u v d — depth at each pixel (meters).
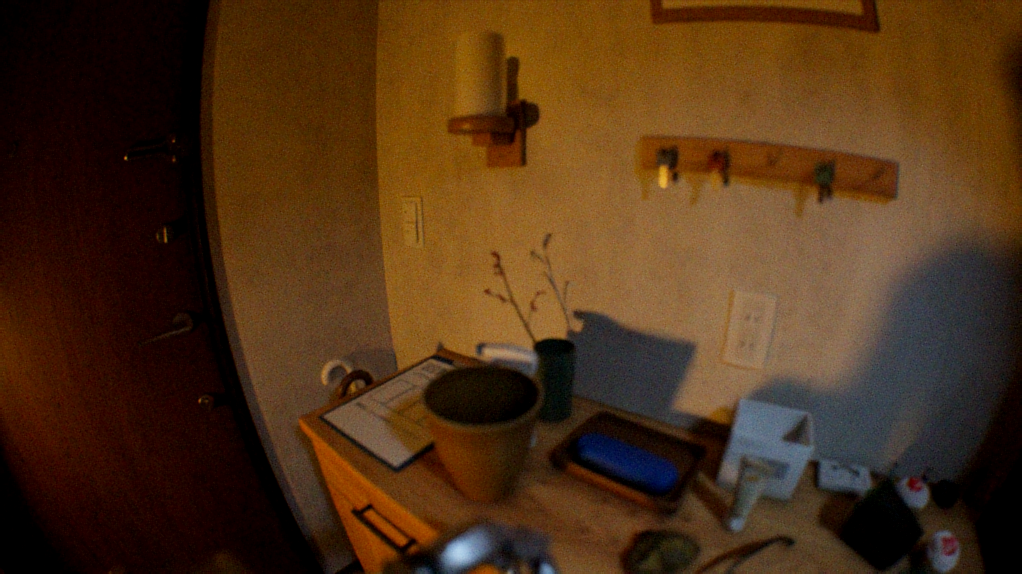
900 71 0.297
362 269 0.972
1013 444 0.223
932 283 0.336
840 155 0.383
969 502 0.256
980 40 0.180
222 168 0.632
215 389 0.748
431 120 0.805
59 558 0.291
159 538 0.579
